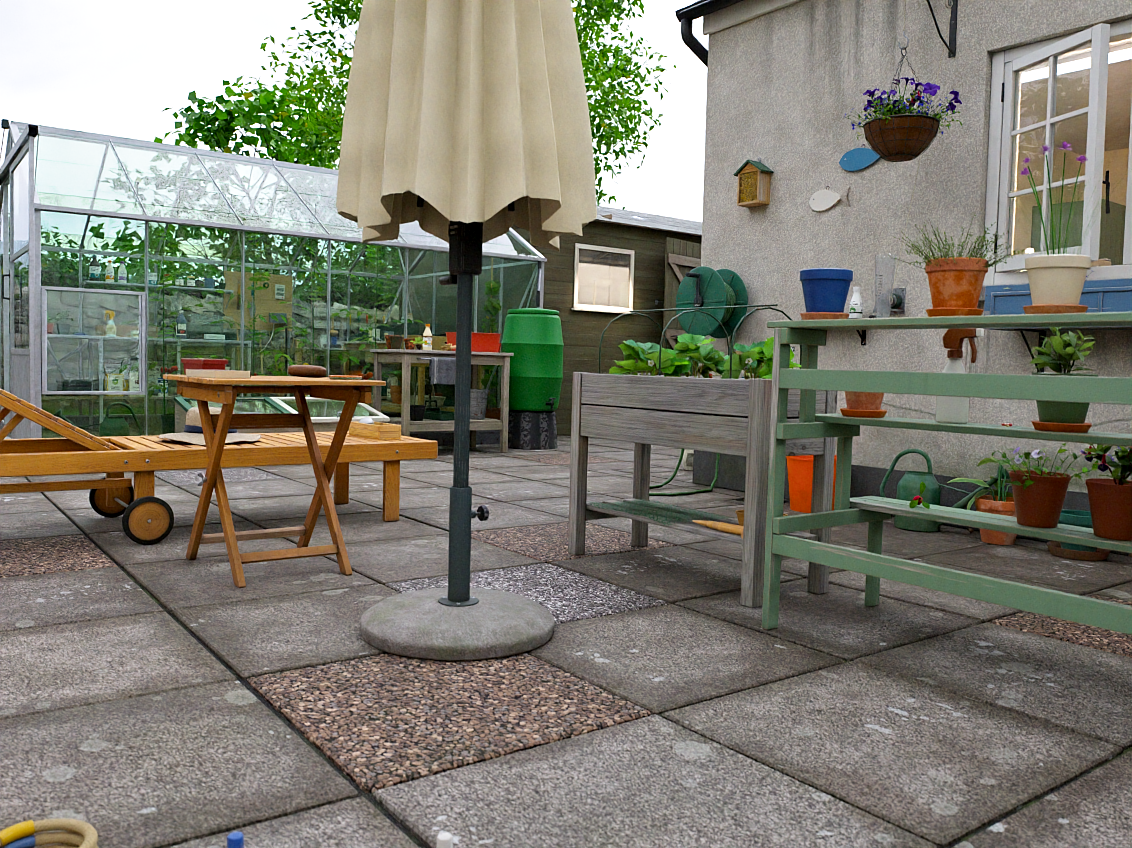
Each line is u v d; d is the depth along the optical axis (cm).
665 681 196.1
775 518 233.6
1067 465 365.3
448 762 152.9
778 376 232.2
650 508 318.4
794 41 471.1
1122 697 191.8
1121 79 540.3
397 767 150.4
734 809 139.0
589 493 481.3
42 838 118.9
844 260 449.1
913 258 419.0
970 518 229.0
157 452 322.1
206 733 161.7
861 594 277.1
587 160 218.3
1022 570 316.7
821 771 153.2
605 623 239.2
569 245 852.3
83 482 313.9
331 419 598.7
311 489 467.1
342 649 210.9
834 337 454.6
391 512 380.9
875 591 263.1
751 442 257.0
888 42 427.1
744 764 155.0
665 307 898.7
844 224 448.7
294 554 279.6
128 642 211.3
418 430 644.6
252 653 206.1
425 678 193.5
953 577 194.9
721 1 493.5
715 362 295.2
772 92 483.3
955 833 133.1
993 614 257.1
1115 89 559.5
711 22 513.6
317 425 596.4
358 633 223.6
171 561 295.1
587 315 870.1
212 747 156.0
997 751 162.8
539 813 136.3
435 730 166.1
